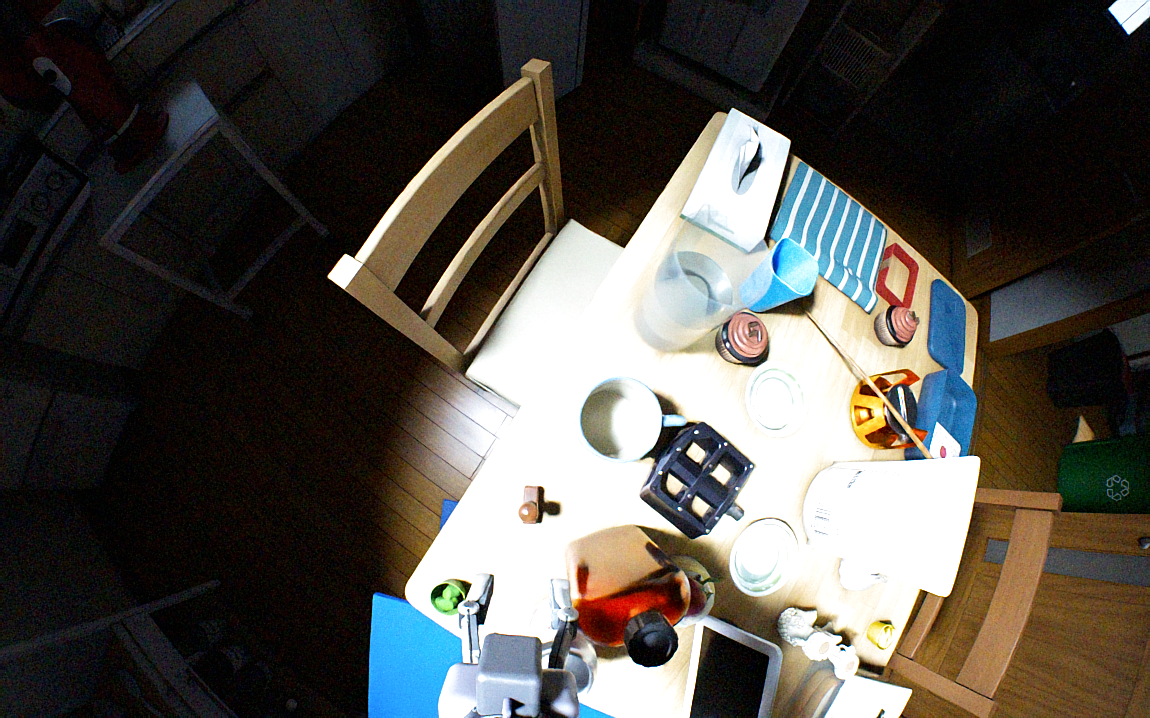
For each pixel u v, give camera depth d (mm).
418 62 1497
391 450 1034
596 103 1463
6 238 352
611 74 1530
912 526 245
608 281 464
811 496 386
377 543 953
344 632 857
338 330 1119
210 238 1109
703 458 406
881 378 449
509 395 663
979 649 309
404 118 1384
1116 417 1202
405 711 392
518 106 458
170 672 437
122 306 821
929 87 1894
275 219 1218
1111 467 809
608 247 756
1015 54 1073
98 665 396
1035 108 1026
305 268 1170
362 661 836
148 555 807
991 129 1325
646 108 1476
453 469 1035
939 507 231
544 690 107
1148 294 465
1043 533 321
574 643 257
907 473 283
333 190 1266
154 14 473
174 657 480
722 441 391
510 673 96
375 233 364
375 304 389
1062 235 759
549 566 369
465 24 993
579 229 763
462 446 1055
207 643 635
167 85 600
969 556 887
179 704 387
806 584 374
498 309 770
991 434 1182
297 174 1281
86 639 420
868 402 403
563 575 368
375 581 919
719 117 567
